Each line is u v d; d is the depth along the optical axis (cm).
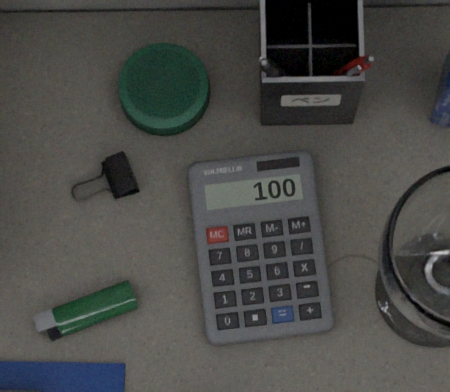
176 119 94.2
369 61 82.9
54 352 93.0
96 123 96.6
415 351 93.0
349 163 96.0
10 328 93.4
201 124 96.6
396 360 92.9
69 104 96.9
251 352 93.0
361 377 92.6
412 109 96.9
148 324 93.4
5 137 96.4
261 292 92.3
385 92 97.1
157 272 94.2
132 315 93.6
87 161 96.0
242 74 97.4
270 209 93.4
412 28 98.2
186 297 93.9
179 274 94.2
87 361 92.9
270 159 94.0
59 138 96.4
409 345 93.1
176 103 94.1
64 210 95.2
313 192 93.7
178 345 93.1
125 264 94.4
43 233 94.9
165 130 94.7
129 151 96.2
